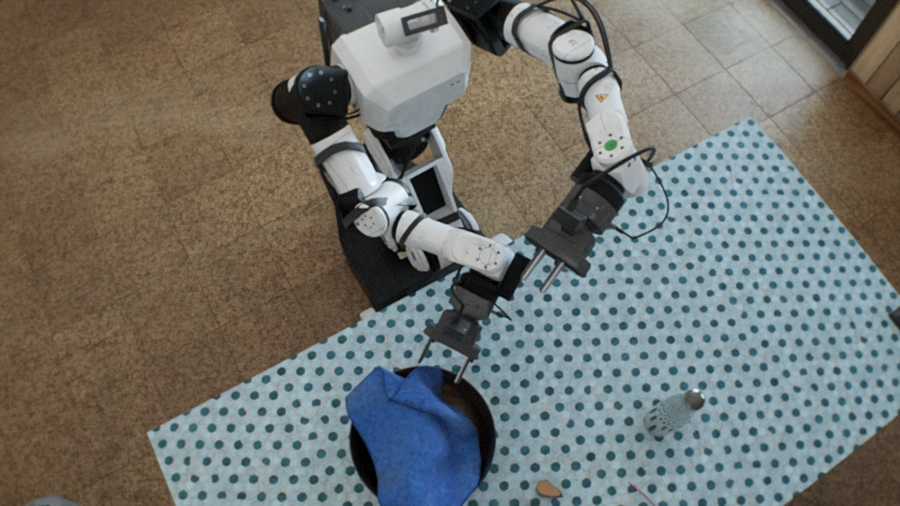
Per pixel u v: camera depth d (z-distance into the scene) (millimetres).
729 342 1546
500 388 1510
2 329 2401
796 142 2706
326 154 1320
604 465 1437
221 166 2678
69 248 2537
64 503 1576
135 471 2191
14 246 2544
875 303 1579
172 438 1467
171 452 1454
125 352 2363
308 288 2459
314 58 2899
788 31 2960
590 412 1485
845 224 2547
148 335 2389
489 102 2790
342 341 1558
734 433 1459
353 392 1405
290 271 2487
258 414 1489
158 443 1462
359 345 1554
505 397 1501
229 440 1466
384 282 2283
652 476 1425
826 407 1477
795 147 2695
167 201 2616
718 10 3008
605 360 1533
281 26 2980
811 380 1504
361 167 1352
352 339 1560
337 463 1445
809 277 1610
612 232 1665
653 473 1428
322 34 1323
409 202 1409
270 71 2874
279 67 2882
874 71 2673
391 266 2307
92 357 2356
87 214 2598
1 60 2952
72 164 2698
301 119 1311
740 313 1575
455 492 1305
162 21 3014
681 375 1516
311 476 1434
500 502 1409
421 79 1336
